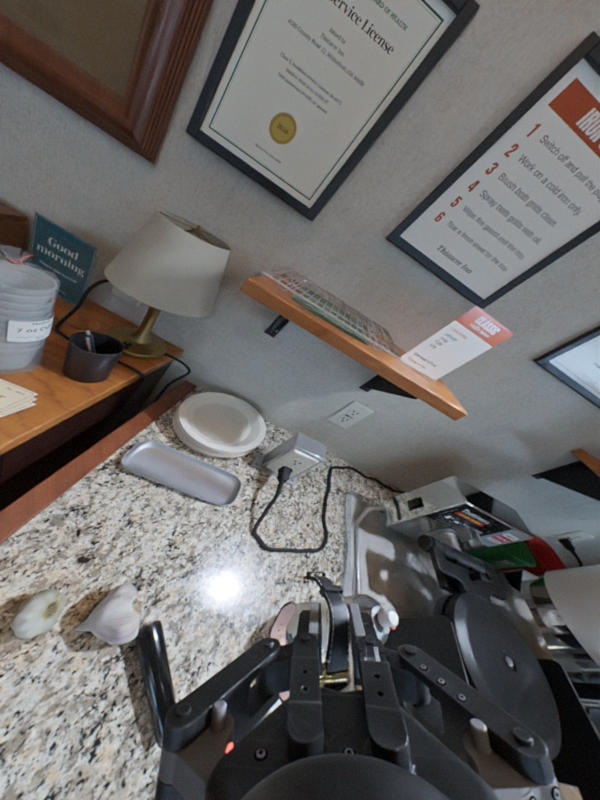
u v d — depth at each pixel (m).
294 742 0.085
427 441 0.772
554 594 0.584
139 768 0.275
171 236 0.401
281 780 0.065
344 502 0.731
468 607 0.461
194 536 0.468
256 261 0.540
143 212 0.517
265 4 0.339
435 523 0.615
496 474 0.811
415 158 0.411
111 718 0.288
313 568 0.539
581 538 0.933
